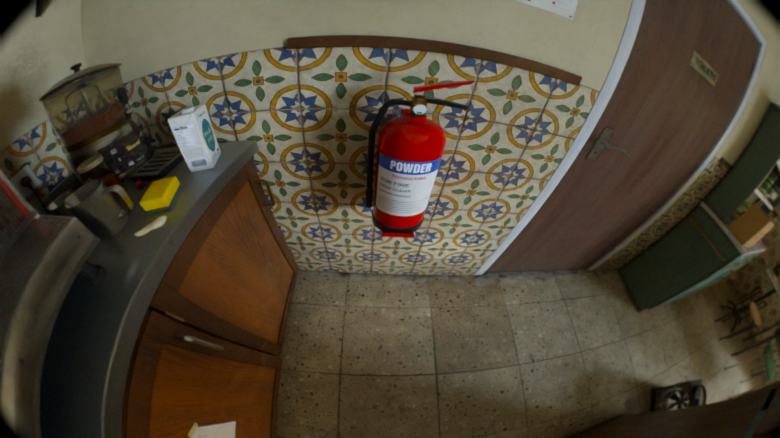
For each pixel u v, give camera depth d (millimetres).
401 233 710
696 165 608
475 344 1029
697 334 928
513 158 676
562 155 653
